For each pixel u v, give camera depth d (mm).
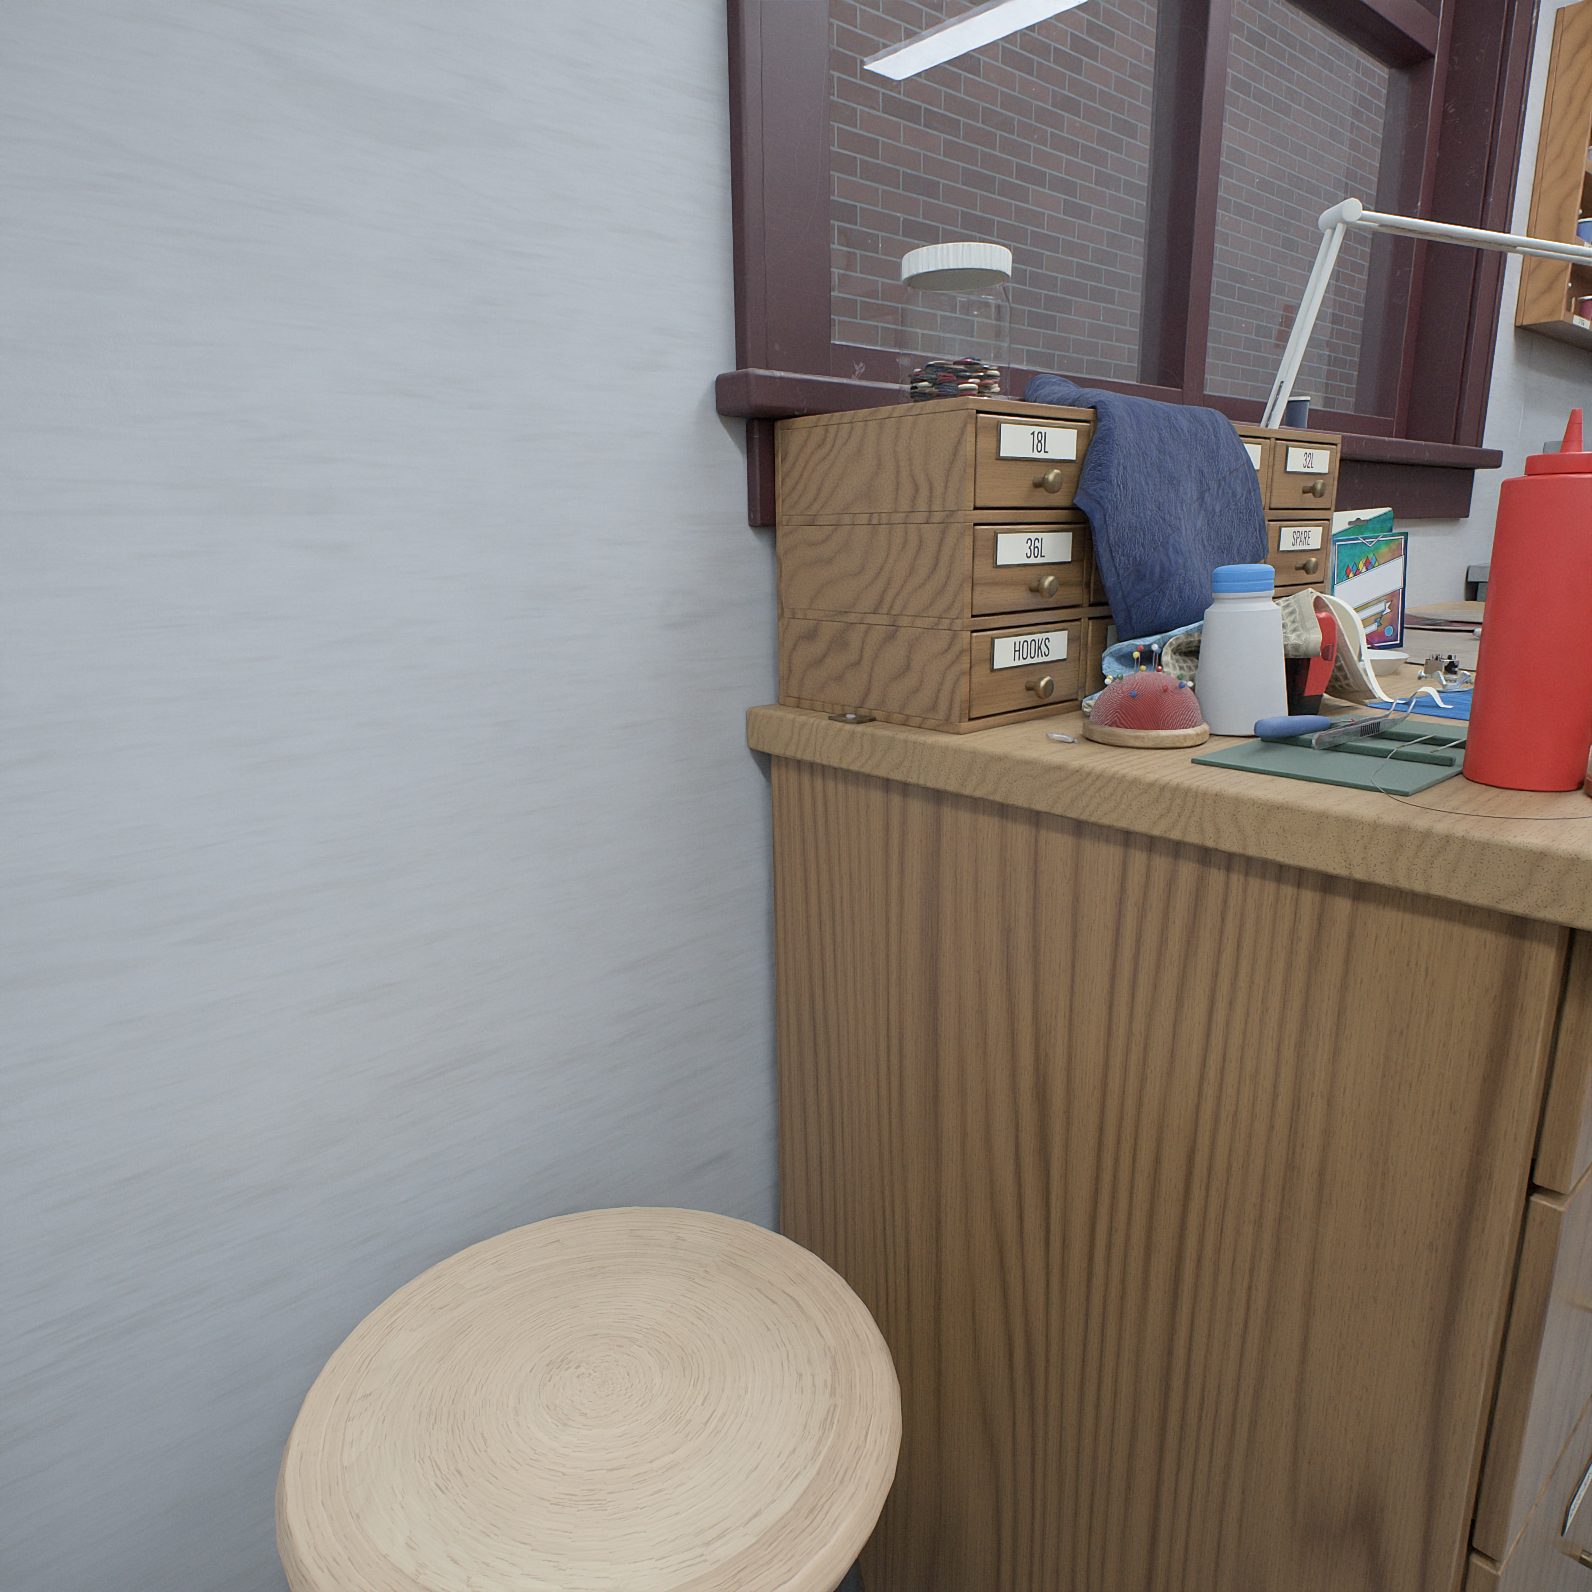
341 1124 708
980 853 726
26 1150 591
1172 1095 646
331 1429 547
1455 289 1734
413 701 692
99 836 589
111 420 560
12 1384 606
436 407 670
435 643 695
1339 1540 614
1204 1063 626
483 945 755
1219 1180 632
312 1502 506
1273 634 706
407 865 708
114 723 584
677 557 807
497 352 690
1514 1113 508
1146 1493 713
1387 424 1768
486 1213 793
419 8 625
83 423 553
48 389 541
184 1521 683
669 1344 601
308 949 674
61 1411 625
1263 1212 614
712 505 820
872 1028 838
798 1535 486
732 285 799
